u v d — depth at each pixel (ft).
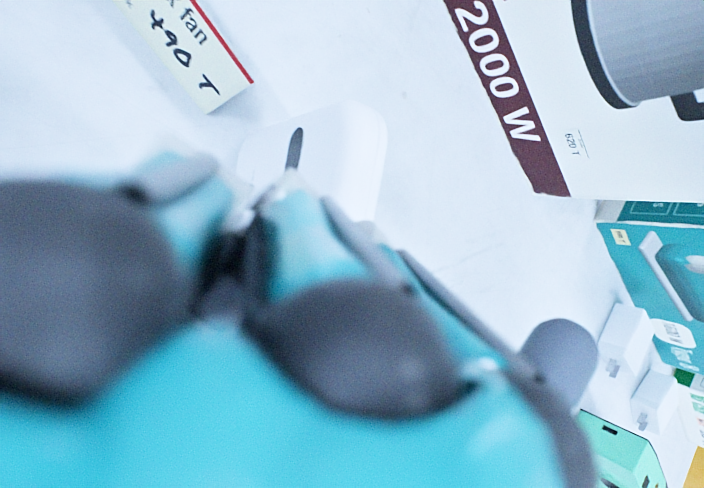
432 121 0.812
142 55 0.519
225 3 0.568
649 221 1.102
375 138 0.351
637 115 0.703
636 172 0.786
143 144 0.531
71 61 0.479
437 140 0.826
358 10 0.688
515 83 0.816
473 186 0.903
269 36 0.608
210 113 0.573
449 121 0.839
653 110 0.679
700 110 0.634
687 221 1.034
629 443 1.174
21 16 0.451
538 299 1.106
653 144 0.723
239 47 0.585
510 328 1.047
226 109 0.585
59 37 0.471
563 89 0.757
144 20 0.492
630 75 0.662
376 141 0.352
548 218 1.089
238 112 0.595
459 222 0.890
